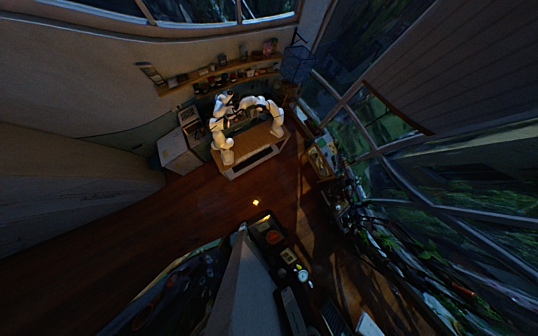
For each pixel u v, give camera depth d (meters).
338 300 1.980
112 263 1.793
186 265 1.231
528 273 1.313
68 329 1.650
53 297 1.709
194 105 1.527
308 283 1.337
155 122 1.411
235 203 2.344
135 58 0.899
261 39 1.205
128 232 1.902
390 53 1.083
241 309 0.371
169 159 1.586
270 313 0.569
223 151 1.447
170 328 1.005
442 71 0.973
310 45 1.595
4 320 1.663
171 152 1.618
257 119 2.338
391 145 1.390
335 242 2.288
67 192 1.157
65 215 1.454
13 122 1.031
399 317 2.067
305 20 1.289
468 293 1.400
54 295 1.713
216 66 1.216
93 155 1.207
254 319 0.419
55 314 1.676
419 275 1.687
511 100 0.905
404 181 1.471
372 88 1.244
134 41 0.850
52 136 1.118
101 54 0.856
